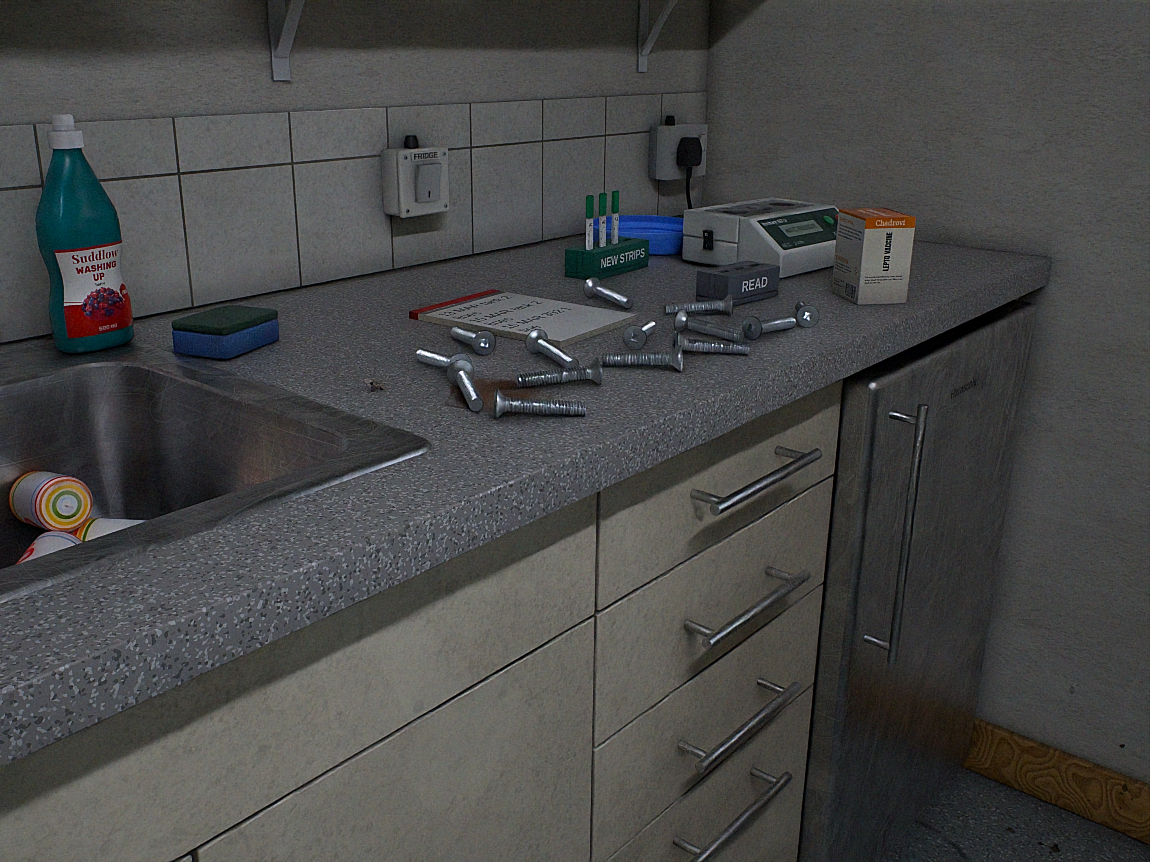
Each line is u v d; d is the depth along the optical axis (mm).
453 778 883
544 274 1490
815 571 1338
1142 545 1680
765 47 1877
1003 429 1654
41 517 967
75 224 1046
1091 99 1573
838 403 1282
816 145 1861
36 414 1024
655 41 1831
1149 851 1760
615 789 1084
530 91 1630
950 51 1682
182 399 1022
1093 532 1723
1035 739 1871
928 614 1576
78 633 586
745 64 1909
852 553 1335
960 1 1655
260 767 723
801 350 1139
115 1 1135
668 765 1158
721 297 1317
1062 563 1766
